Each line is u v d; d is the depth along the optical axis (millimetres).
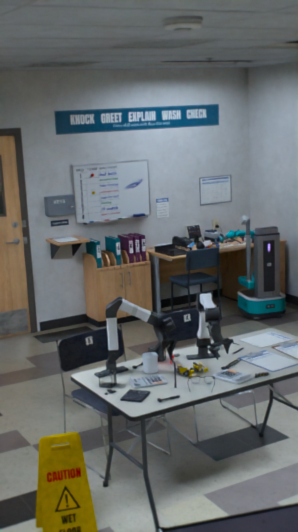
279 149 8210
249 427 5212
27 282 7596
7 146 7251
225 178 8592
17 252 7490
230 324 7702
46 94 7365
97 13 3328
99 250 7610
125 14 3405
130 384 4103
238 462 4706
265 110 8323
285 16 3759
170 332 5320
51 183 7552
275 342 4704
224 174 8579
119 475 4607
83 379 4213
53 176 7550
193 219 8475
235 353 4541
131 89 7812
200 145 8351
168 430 5222
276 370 4209
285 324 7616
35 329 7730
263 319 7829
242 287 8424
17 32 3942
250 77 8471
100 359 5000
